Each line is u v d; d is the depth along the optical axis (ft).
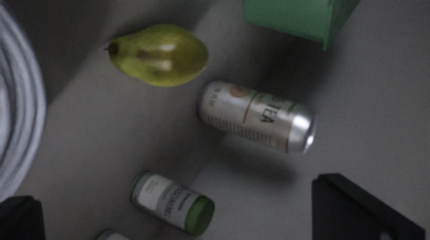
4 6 0.629
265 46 2.245
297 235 1.700
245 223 1.769
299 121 1.491
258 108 1.557
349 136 2.080
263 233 1.724
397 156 1.952
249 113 1.565
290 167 1.972
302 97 2.341
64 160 1.101
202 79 1.686
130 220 1.511
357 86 2.361
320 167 1.952
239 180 1.946
